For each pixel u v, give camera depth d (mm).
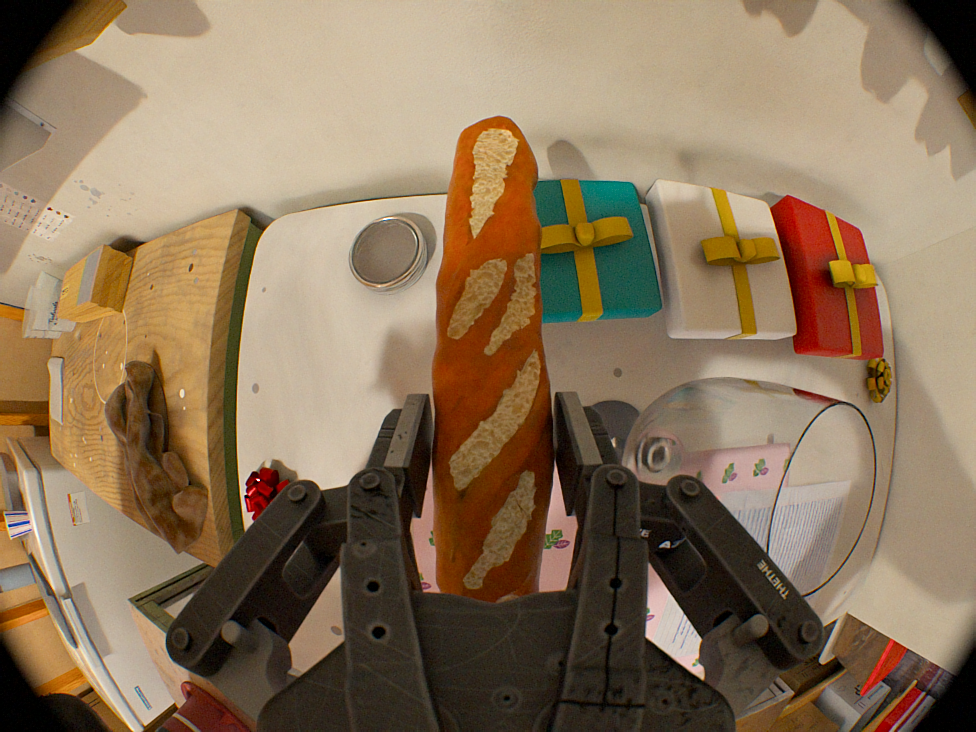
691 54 126
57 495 311
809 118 130
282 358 301
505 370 108
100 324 308
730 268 202
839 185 183
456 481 103
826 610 238
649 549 76
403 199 307
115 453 287
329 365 298
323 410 295
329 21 113
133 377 250
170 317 294
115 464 286
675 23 105
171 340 291
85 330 312
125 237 290
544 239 205
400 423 99
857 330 176
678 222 206
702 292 201
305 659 274
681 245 204
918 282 200
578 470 84
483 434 105
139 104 104
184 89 118
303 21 106
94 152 114
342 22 116
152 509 242
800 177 203
